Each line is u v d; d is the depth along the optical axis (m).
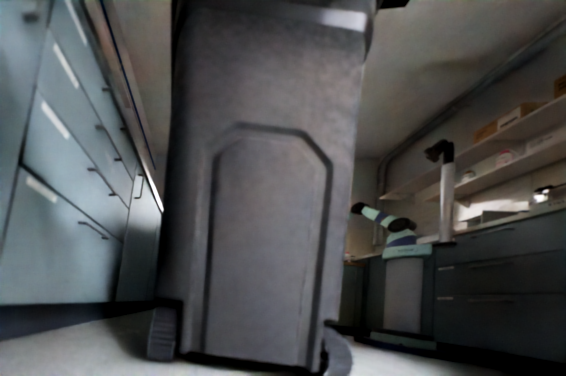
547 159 1.160
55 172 0.426
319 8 0.447
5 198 0.329
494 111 1.456
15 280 0.365
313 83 0.440
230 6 0.453
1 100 0.304
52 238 0.441
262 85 0.436
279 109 0.431
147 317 1.140
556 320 0.813
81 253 0.554
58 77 0.403
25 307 0.459
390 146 2.251
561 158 1.142
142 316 1.155
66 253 0.493
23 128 0.344
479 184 1.419
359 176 2.442
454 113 1.704
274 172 0.414
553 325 0.819
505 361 0.966
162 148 2.758
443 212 1.189
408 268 1.234
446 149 1.220
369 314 1.689
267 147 0.420
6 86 0.309
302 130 0.427
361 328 1.771
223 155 0.416
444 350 1.169
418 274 1.212
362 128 2.086
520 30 1.290
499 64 1.462
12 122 0.324
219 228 0.399
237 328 0.378
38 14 0.317
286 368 0.493
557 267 0.826
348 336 1.733
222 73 0.437
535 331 0.860
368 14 0.449
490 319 0.995
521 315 0.902
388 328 1.278
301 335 0.389
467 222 1.412
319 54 0.448
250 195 0.408
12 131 0.326
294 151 0.421
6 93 0.310
